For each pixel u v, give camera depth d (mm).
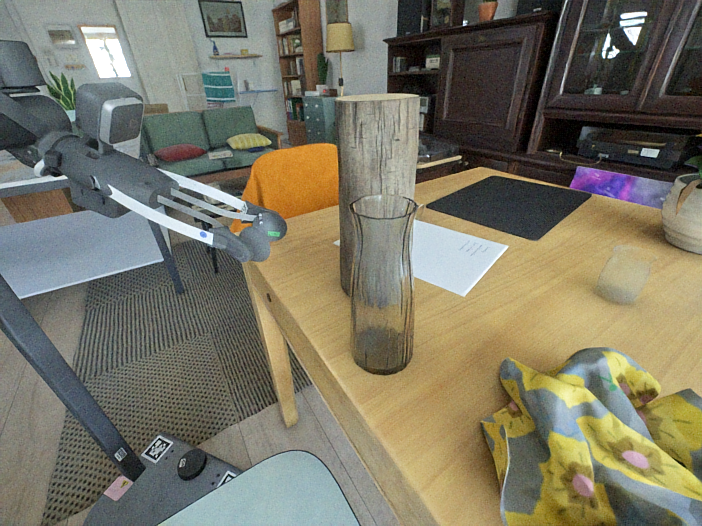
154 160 2784
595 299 475
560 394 270
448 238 665
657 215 719
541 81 1828
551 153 1825
